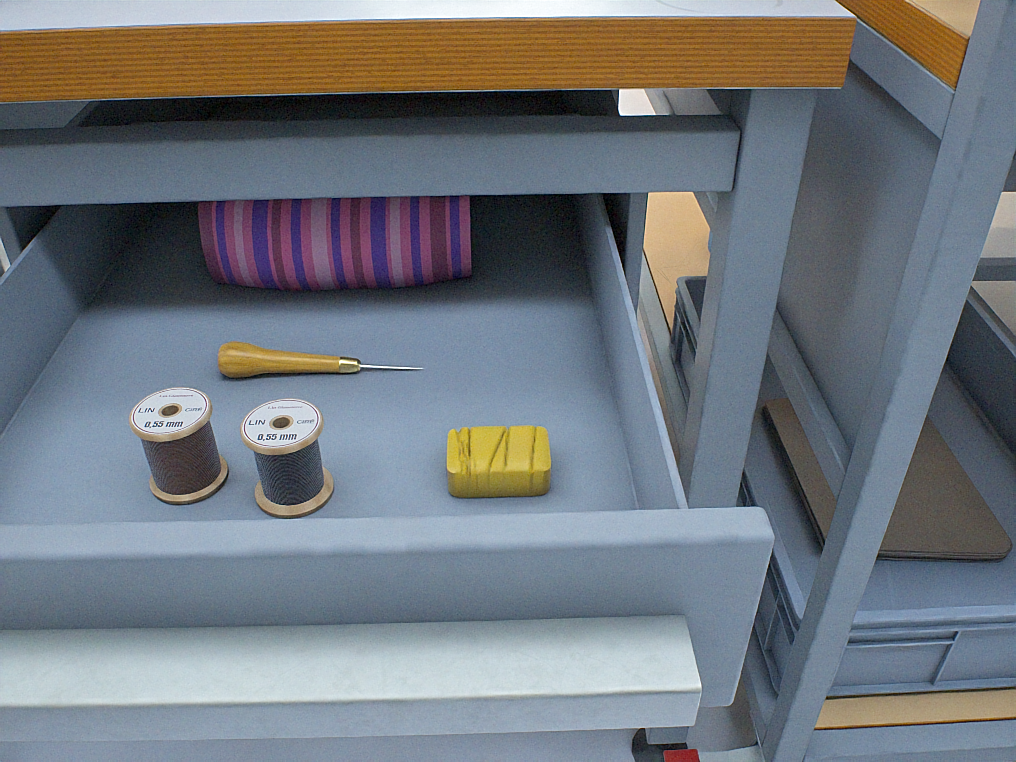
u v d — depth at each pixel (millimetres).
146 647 334
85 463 499
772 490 1054
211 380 562
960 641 803
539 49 481
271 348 591
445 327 611
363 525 329
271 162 530
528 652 333
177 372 569
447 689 320
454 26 473
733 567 332
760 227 561
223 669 327
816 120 691
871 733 810
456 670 327
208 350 589
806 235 721
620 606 343
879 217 585
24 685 320
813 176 701
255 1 504
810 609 695
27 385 550
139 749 949
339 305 634
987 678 840
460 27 473
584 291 648
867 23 568
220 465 487
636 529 327
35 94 485
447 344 594
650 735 896
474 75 489
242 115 984
